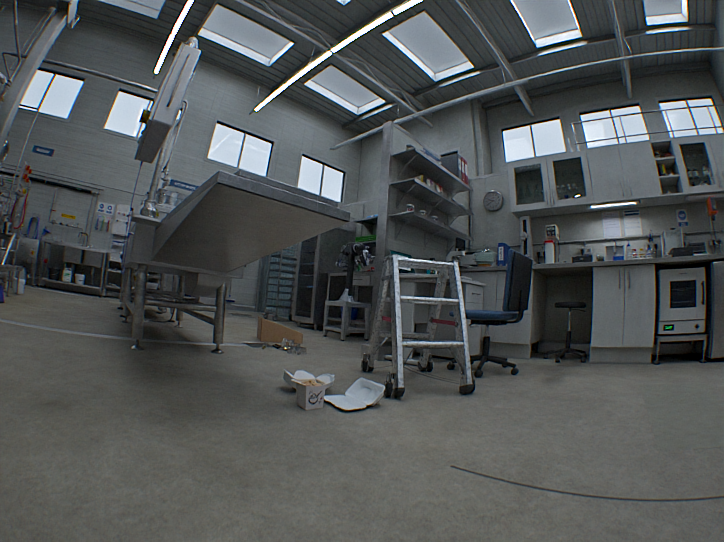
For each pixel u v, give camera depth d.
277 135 8.462
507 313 2.072
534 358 2.676
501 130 8.088
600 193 2.595
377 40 6.267
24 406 0.491
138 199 5.733
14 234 2.021
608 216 2.749
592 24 4.209
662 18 3.090
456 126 8.230
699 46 2.974
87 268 4.841
